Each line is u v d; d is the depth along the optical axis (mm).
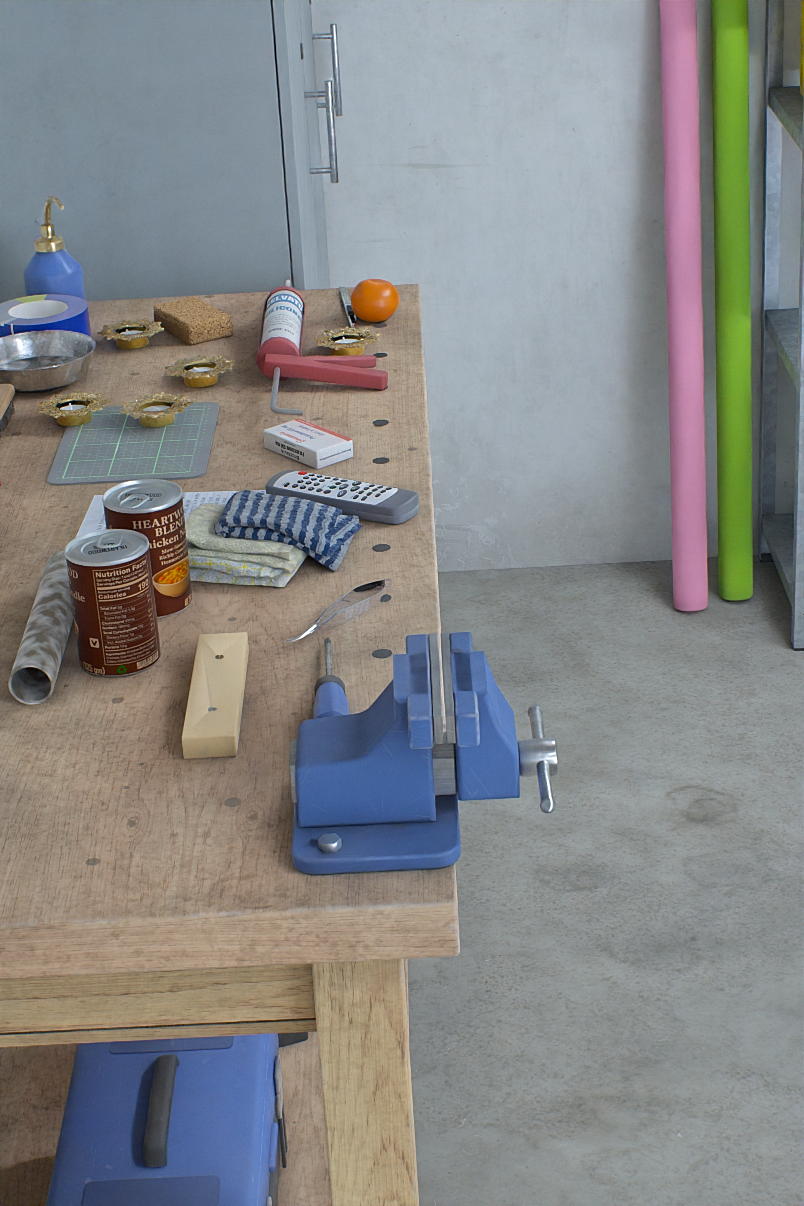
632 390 4216
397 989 1729
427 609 2115
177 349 2858
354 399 2653
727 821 3465
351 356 2731
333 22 3917
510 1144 2789
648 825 3467
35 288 2951
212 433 2566
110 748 1898
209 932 1663
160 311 2923
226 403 2664
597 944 3179
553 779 3612
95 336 2925
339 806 1722
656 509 4320
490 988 3096
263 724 1923
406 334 2864
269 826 1767
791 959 3120
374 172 4032
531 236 4086
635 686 3891
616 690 3881
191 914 1658
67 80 3016
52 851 1749
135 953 1670
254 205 3093
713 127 3928
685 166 3906
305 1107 2486
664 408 4232
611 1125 2813
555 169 4034
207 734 1869
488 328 4160
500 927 3232
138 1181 2107
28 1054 2601
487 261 4105
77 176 3072
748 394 4054
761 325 4156
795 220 4079
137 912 1663
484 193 4051
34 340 2820
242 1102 2212
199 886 1692
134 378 2764
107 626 1996
